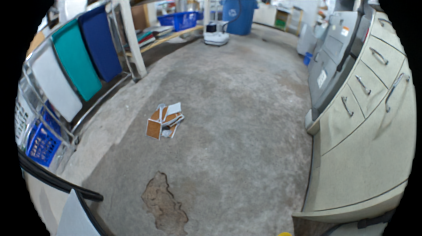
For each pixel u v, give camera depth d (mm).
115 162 522
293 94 920
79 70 423
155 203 434
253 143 639
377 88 137
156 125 624
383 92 108
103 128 650
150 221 372
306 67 1353
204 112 759
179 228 375
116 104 795
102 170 477
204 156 590
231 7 1567
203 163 568
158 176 515
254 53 1401
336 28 450
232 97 849
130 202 410
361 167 162
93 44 434
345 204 157
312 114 663
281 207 428
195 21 1390
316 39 1259
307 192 455
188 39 1722
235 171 547
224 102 817
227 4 1558
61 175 343
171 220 395
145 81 969
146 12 1458
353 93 288
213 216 418
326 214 208
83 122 668
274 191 480
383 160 82
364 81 208
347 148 262
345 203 159
